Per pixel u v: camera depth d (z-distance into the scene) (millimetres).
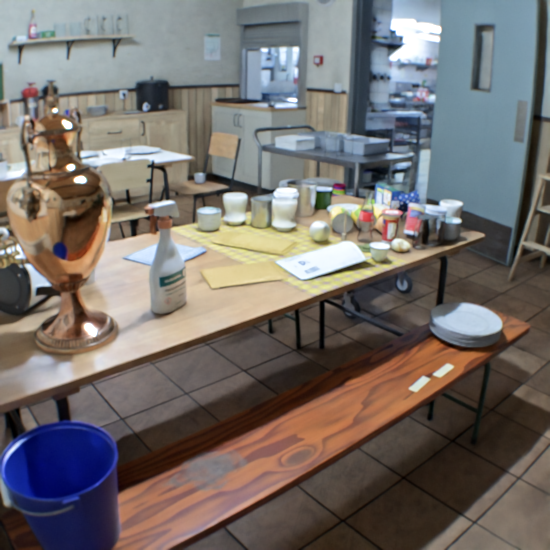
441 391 1517
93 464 1020
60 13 4388
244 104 5435
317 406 1422
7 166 3095
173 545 971
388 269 1594
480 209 3907
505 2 3230
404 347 1727
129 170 2861
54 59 4534
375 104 5597
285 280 1495
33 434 966
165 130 5106
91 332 1127
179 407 2151
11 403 928
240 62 5819
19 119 4180
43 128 947
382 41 5247
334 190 2947
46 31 4182
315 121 5283
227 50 5726
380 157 2862
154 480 1139
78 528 855
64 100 4752
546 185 3673
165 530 1006
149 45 5114
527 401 2209
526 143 3405
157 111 5115
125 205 3336
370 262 1645
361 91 4868
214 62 5676
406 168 5980
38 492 982
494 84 3528
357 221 1930
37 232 970
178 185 3877
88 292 1391
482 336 1679
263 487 1135
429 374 1575
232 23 5637
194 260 1629
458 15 3647
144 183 2969
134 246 1740
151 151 3553
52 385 983
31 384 981
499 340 1776
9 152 4177
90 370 1040
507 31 3296
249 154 5503
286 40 5195
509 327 1868
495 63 3471
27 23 4218
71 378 1010
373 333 2788
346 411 1402
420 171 7141
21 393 950
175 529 1010
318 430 1326
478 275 3599
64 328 1117
